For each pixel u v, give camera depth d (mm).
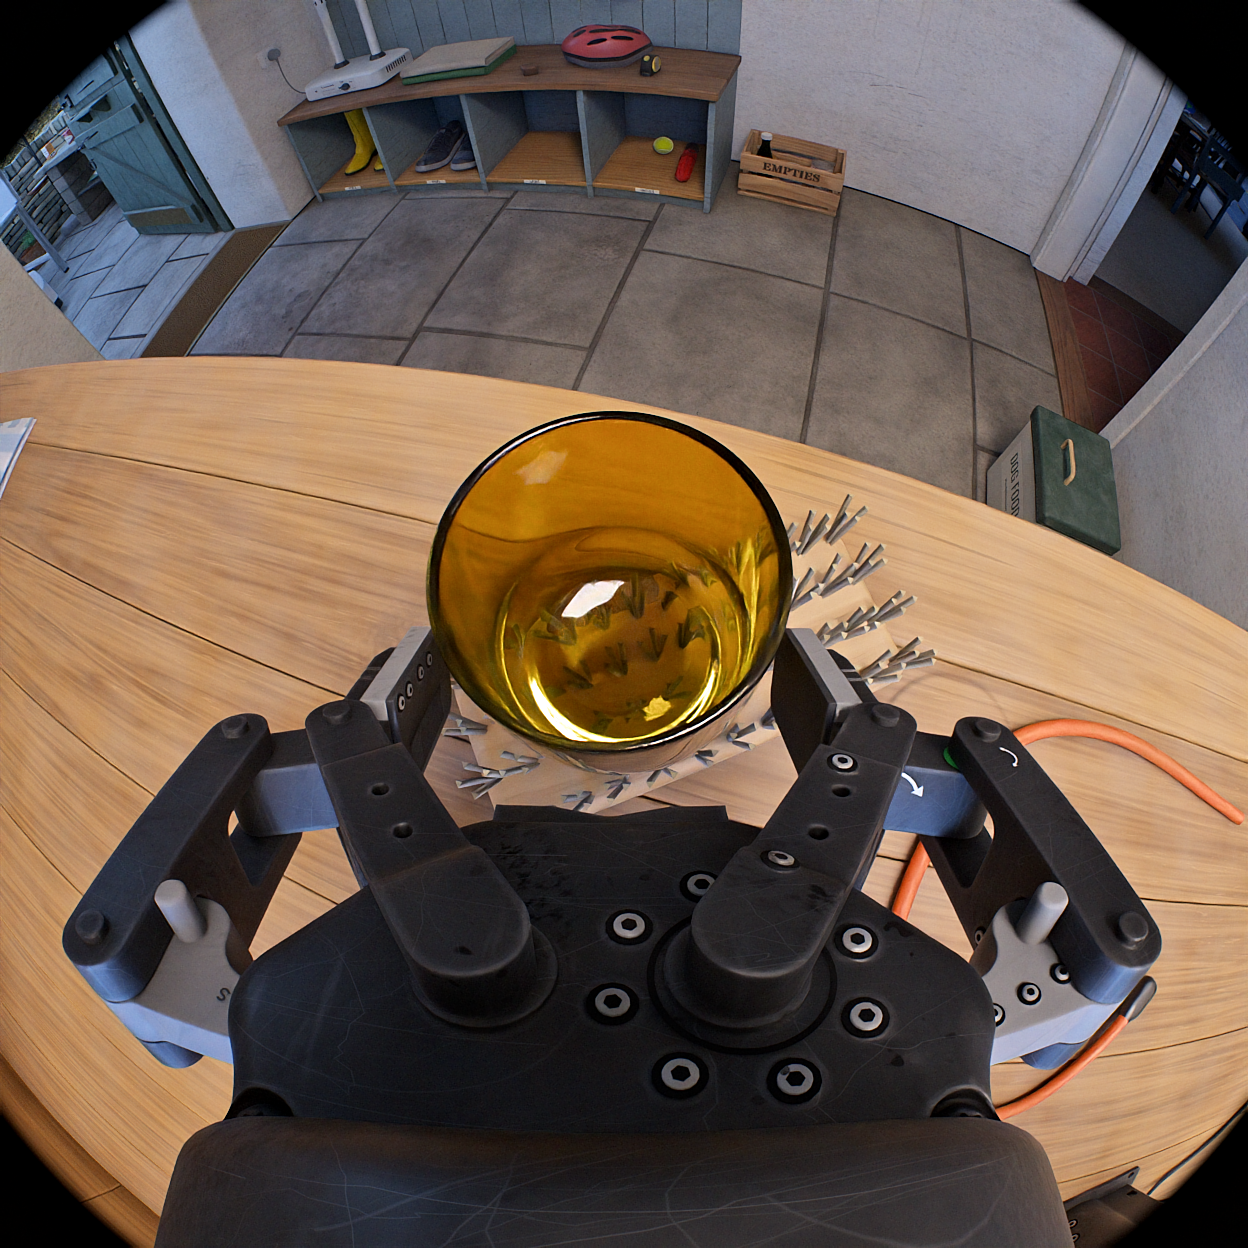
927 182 1441
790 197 1522
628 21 1145
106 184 1465
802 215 1541
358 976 52
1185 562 762
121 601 280
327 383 309
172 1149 185
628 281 1464
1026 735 229
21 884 231
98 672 268
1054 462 958
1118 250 1569
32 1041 196
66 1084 188
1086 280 1453
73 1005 210
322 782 93
